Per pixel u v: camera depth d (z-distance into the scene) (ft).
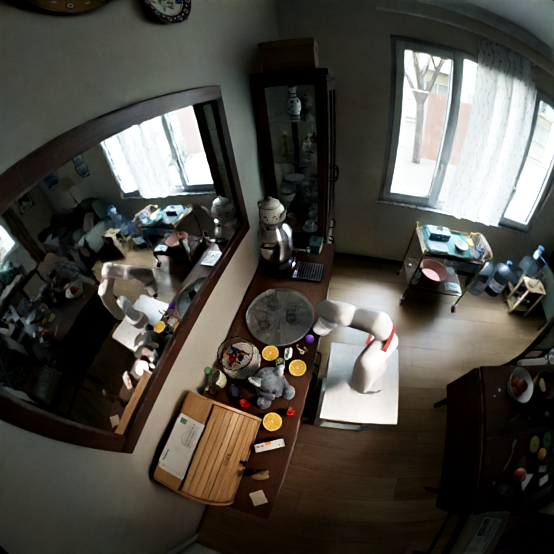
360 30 2.925
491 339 5.091
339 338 6.270
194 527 2.578
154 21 0.965
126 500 1.286
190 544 2.373
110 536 0.795
